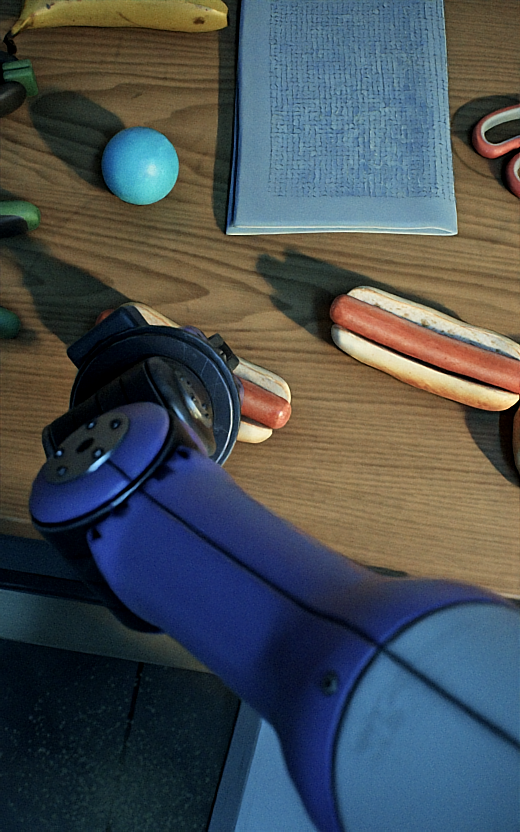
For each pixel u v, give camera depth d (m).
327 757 0.172
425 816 0.155
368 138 0.683
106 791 1.373
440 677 0.165
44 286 0.646
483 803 0.149
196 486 0.250
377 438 0.611
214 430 0.399
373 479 0.601
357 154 0.678
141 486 0.253
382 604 0.183
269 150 0.677
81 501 0.255
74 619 1.365
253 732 1.395
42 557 1.091
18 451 0.603
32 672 1.433
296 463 0.604
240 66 0.702
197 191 0.675
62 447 0.279
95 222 0.664
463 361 0.593
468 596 0.183
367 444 0.609
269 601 0.207
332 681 0.175
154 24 0.708
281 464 0.603
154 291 0.646
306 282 0.650
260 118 0.686
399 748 0.162
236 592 0.215
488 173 0.686
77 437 0.278
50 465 0.273
